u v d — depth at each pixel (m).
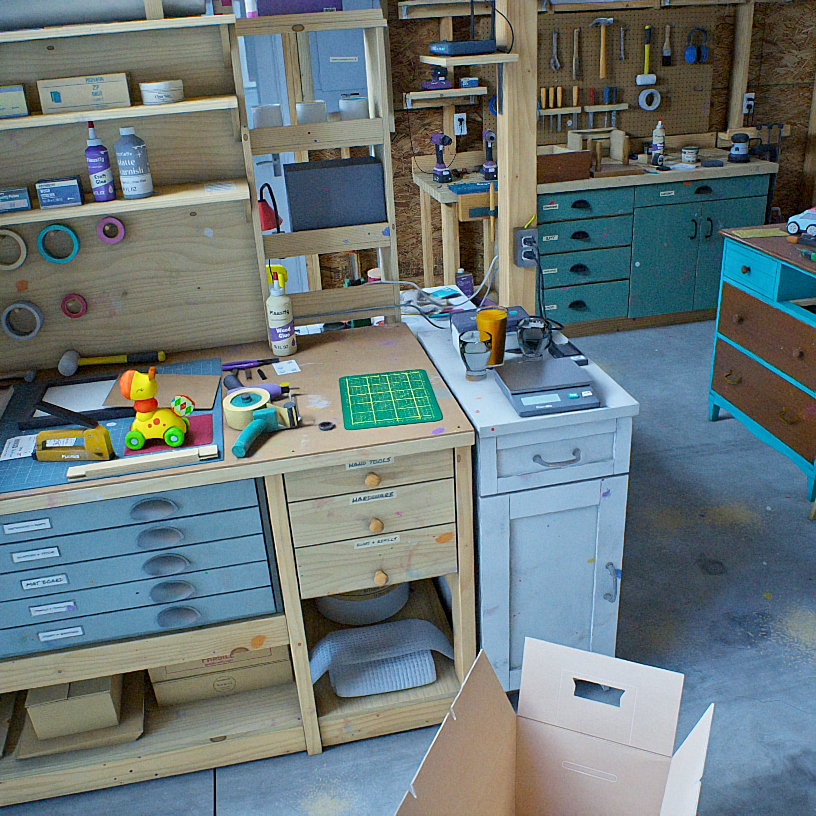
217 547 1.818
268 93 4.500
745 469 3.292
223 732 2.061
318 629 2.398
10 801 2.005
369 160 2.376
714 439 3.533
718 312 3.483
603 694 2.261
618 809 1.775
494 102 4.612
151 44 1.977
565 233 4.350
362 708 2.111
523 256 2.338
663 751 1.657
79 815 1.989
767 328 3.154
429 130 4.765
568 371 1.930
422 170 4.694
